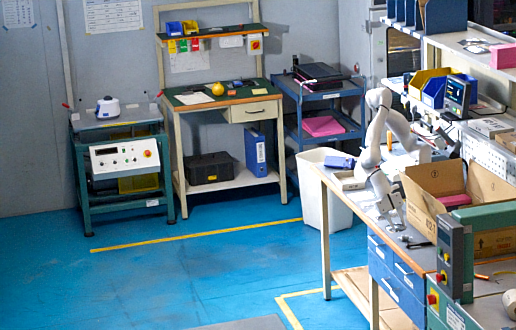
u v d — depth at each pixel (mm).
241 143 8104
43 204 7828
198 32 7511
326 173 5709
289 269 6589
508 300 3966
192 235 7223
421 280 4517
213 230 7290
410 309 4698
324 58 8080
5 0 7324
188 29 7614
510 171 5092
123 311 6153
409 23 5448
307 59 8046
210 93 7533
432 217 4656
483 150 5351
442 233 4057
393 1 5667
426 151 5028
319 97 7316
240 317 5993
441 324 4311
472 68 5485
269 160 8208
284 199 7672
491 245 4516
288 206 7655
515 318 3955
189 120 7938
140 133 7630
